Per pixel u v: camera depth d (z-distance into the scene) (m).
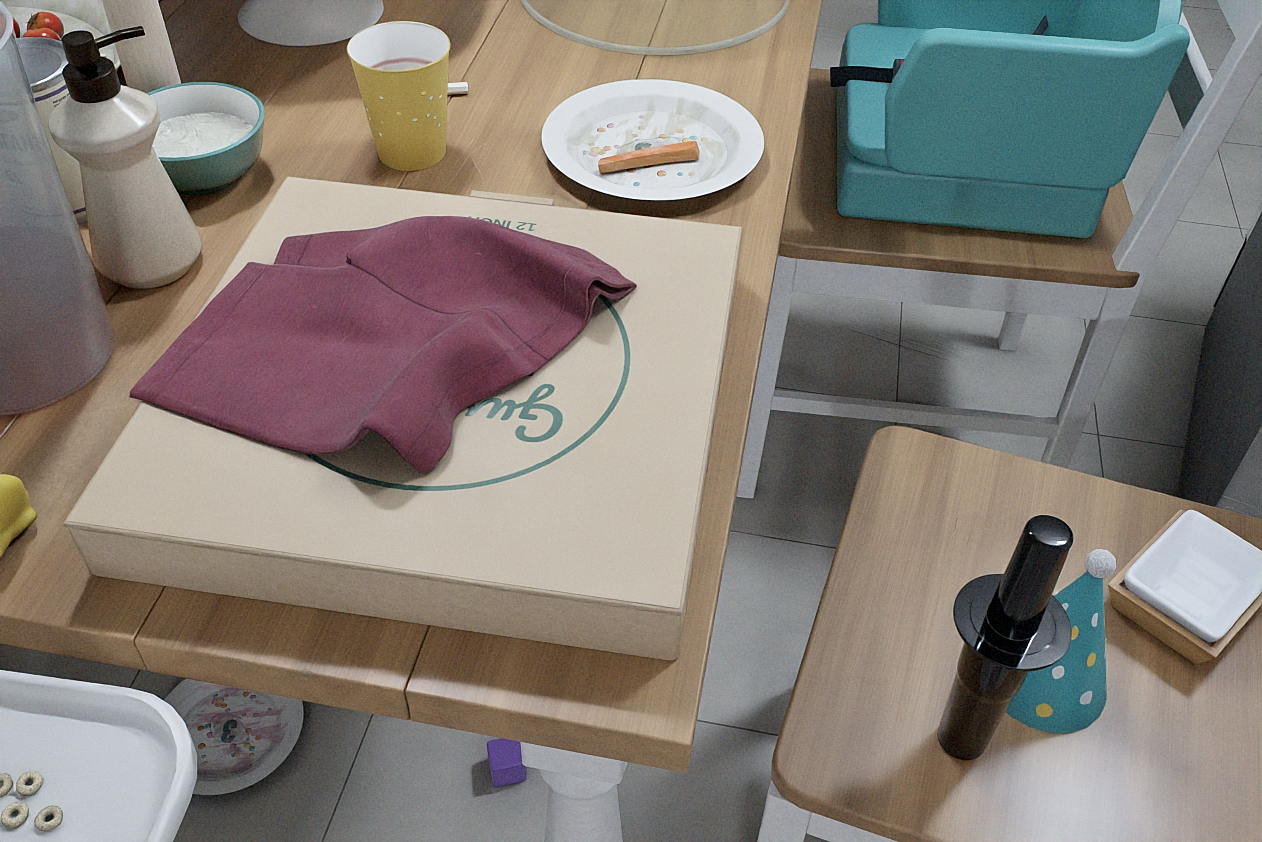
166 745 0.617
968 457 1.138
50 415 0.742
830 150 1.514
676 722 0.599
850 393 1.856
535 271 0.745
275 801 1.359
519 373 0.699
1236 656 0.984
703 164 0.953
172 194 0.809
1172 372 1.906
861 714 0.938
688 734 0.594
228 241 0.871
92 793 0.599
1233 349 1.642
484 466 0.657
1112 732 0.932
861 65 1.468
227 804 1.355
